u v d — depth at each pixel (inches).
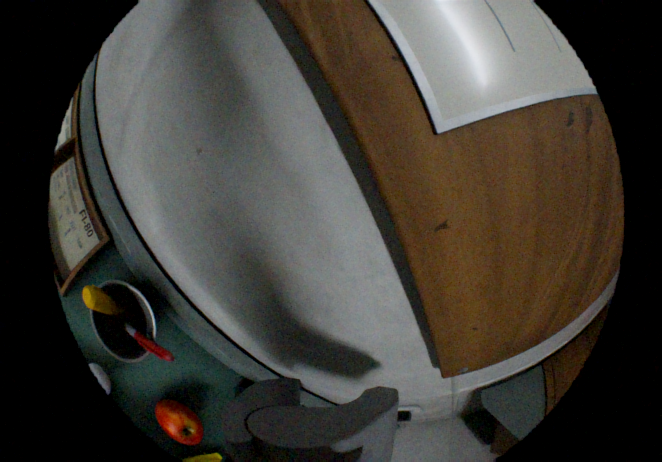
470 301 2.90
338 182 3.06
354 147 2.75
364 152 2.17
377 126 1.98
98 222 4.25
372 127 2.00
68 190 2.69
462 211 2.21
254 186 3.40
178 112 2.92
